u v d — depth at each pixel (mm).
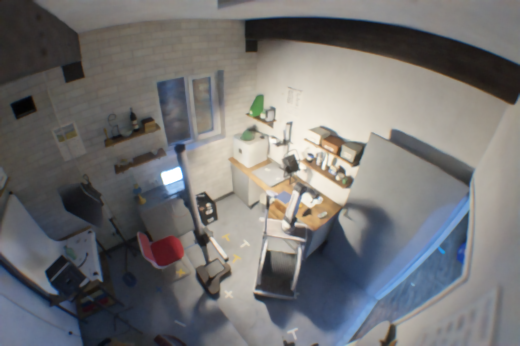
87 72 1535
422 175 1451
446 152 1362
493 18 320
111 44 1562
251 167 3239
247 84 2982
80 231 2119
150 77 2035
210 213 3315
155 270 2589
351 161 2033
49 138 1522
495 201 618
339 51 1841
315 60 2114
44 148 1516
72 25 904
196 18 1988
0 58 190
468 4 338
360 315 2151
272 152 3406
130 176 2448
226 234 3239
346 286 2516
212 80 2725
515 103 672
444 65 997
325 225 2535
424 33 1008
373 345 835
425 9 577
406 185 1607
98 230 2409
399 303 2206
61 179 1787
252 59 2799
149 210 2471
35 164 1491
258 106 3063
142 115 2197
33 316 967
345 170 2370
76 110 1629
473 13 377
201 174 3273
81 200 1599
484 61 753
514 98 666
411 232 1669
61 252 1794
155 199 2604
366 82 1761
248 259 2884
